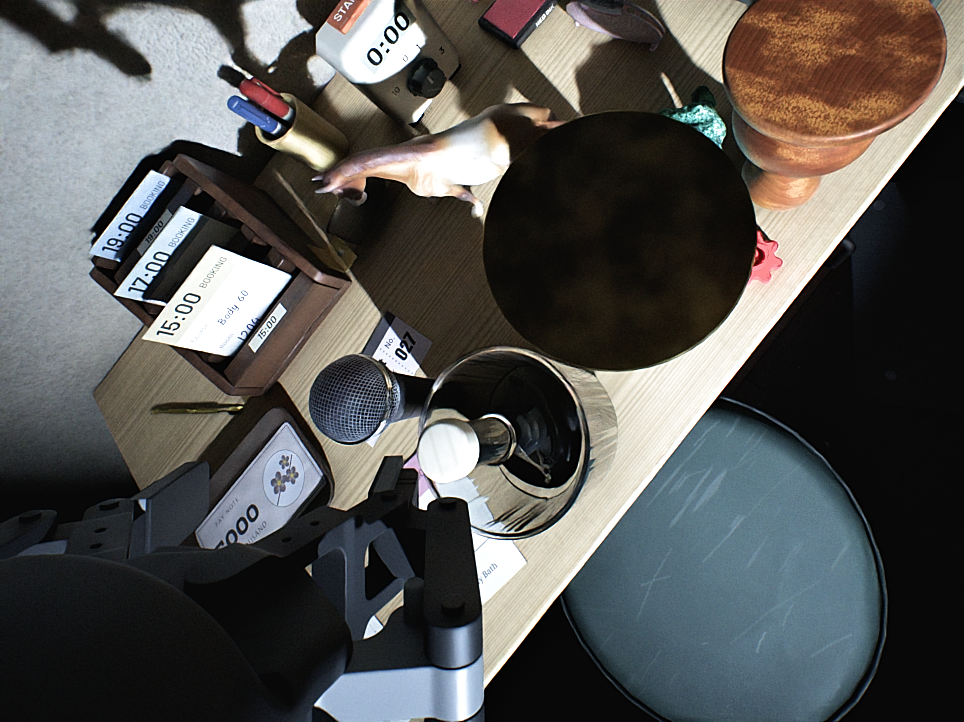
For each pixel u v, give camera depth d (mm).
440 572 118
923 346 958
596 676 1020
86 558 80
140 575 80
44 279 524
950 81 386
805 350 1035
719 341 397
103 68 458
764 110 250
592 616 593
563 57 515
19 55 412
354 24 444
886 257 1015
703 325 154
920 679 854
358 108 599
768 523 551
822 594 522
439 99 559
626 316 163
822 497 546
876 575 529
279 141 511
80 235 525
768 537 548
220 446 545
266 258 503
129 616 73
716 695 532
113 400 622
